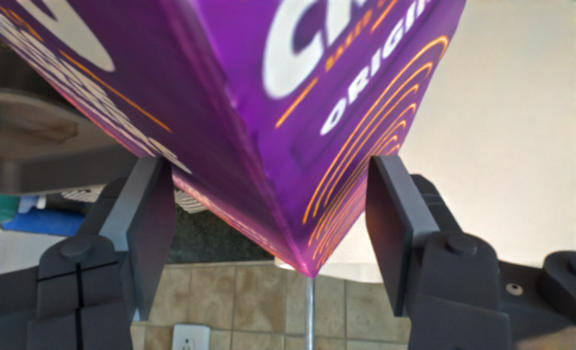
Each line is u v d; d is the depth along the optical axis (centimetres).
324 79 5.9
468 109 25.3
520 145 23.6
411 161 25.9
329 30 5.0
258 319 78.6
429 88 26.6
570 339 8.5
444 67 26.5
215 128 5.4
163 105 6.4
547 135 23.2
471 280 8.3
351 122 8.6
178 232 91.9
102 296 7.9
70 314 6.9
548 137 23.1
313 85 5.7
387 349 66.0
